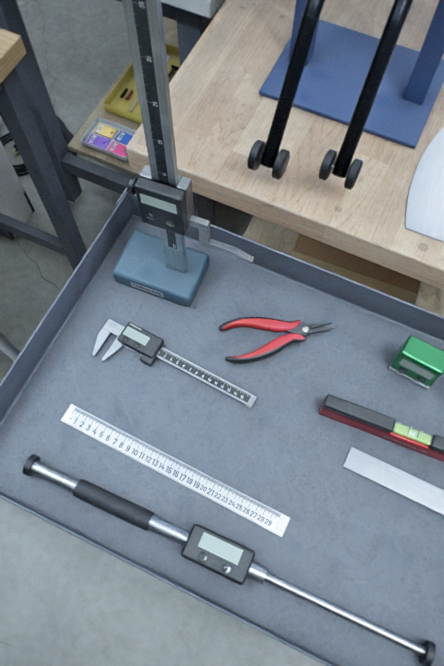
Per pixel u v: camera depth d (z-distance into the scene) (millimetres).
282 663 1350
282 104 697
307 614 676
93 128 1687
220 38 903
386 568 697
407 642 649
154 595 1405
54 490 729
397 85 857
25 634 1368
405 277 1334
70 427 761
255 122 836
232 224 1837
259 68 879
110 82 2073
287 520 716
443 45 750
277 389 785
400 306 790
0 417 758
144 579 1419
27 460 717
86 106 2027
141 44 483
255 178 796
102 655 1353
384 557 701
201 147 816
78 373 791
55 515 717
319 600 665
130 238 846
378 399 781
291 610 677
